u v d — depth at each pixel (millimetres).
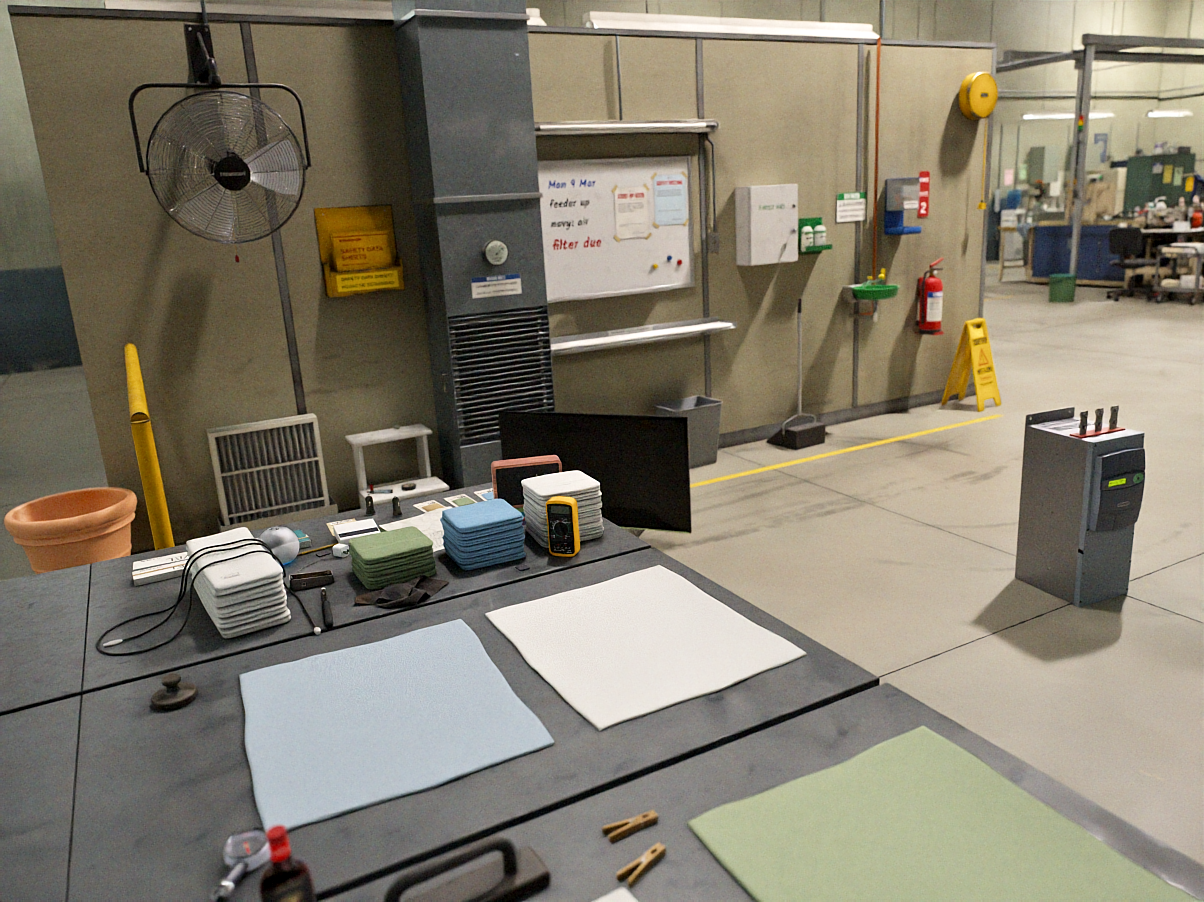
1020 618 3278
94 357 3984
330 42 4174
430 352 4676
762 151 5418
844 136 5685
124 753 1432
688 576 1976
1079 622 3223
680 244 5265
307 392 4449
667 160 5107
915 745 1323
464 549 2065
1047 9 17606
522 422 4354
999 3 16985
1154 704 2700
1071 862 1080
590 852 1151
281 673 1647
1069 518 3317
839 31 6681
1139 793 2316
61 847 1220
